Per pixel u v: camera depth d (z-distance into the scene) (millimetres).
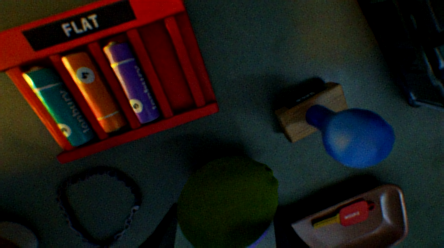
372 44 143
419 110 167
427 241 228
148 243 103
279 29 132
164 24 119
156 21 113
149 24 115
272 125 157
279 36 134
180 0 109
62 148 144
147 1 108
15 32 106
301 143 165
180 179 164
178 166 160
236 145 159
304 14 131
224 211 107
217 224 106
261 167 129
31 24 106
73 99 124
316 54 141
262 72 141
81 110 131
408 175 191
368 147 91
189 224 112
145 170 158
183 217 116
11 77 121
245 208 108
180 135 151
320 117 123
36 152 143
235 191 111
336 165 177
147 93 122
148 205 170
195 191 118
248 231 108
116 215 170
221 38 130
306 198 187
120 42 110
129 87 116
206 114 134
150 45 123
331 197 190
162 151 154
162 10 110
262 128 157
